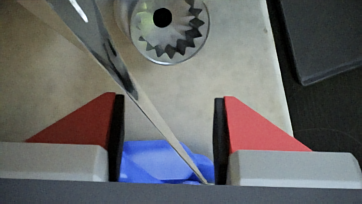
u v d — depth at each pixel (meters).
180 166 0.362
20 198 0.117
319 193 0.122
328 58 0.473
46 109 0.357
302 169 0.135
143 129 0.373
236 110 0.164
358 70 0.484
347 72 0.483
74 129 0.151
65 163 0.133
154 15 0.358
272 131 0.154
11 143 0.137
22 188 0.119
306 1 0.459
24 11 0.342
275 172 0.134
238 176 0.133
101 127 0.152
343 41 0.472
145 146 0.361
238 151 0.139
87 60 0.356
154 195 0.119
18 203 0.116
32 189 0.119
